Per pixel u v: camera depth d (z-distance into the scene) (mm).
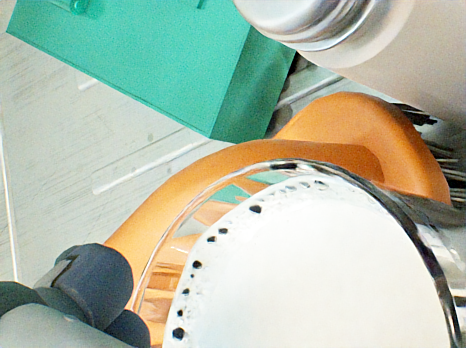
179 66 413
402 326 227
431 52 302
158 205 307
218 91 400
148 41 424
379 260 232
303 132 357
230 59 400
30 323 151
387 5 289
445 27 300
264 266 249
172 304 254
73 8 442
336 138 349
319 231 242
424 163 335
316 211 243
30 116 504
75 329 153
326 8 275
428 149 344
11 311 153
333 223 240
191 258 252
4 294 157
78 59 445
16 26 470
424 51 301
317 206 243
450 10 300
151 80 420
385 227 233
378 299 231
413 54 299
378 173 336
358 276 235
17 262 493
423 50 300
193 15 413
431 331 223
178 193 305
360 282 234
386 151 338
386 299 230
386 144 339
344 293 236
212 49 405
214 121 399
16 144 507
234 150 311
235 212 248
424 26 295
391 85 312
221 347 252
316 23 279
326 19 278
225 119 402
